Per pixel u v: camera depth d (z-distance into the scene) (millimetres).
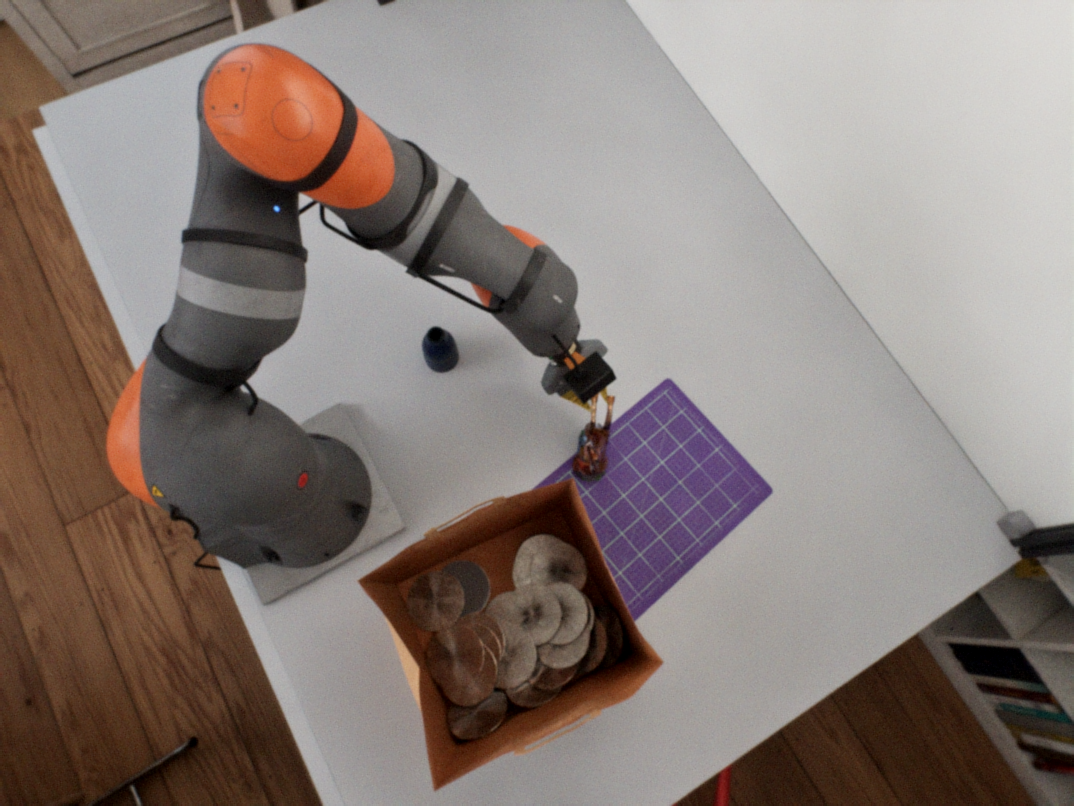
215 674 1799
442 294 1351
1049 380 1073
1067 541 1156
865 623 1209
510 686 1100
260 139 651
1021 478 1222
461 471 1246
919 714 1880
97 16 2124
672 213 1442
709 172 1480
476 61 1531
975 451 1292
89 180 1379
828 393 1339
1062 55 836
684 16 1445
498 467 1253
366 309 1331
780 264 1421
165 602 1845
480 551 1202
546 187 1442
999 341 1122
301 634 1145
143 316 1298
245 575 1168
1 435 1953
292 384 1276
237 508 796
